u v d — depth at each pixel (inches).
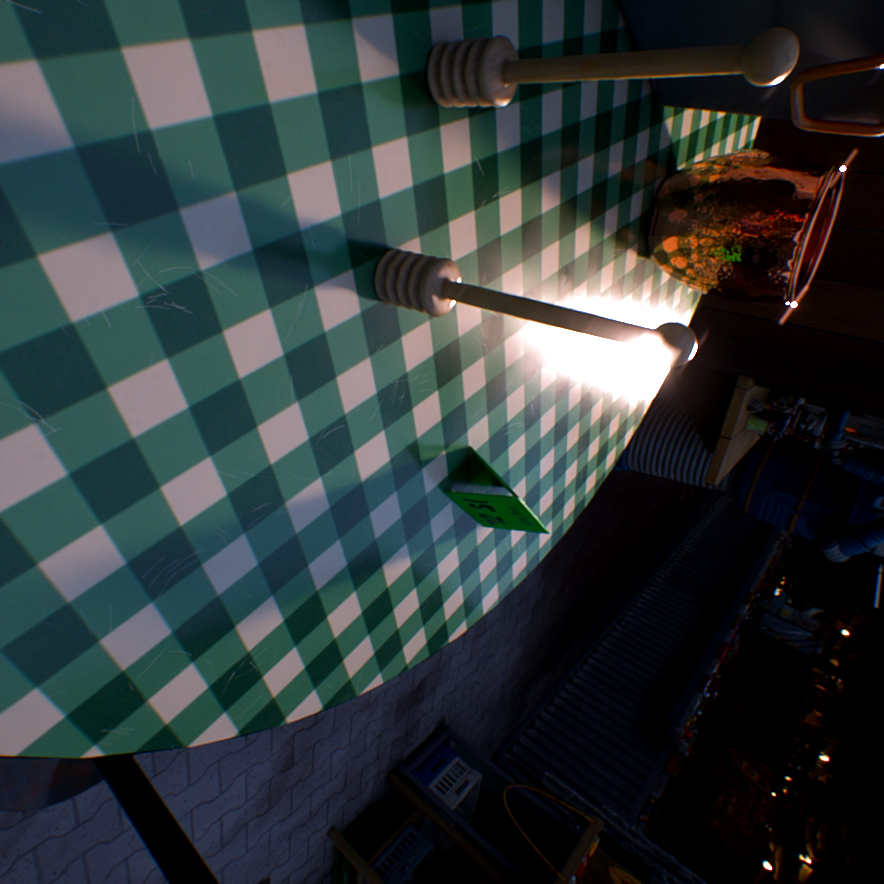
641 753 164.73
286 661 9.26
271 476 7.72
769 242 12.64
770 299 13.79
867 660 229.56
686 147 15.20
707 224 13.34
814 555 314.78
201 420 6.61
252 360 6.88
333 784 94.88
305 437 7.97
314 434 8.09
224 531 7.41
